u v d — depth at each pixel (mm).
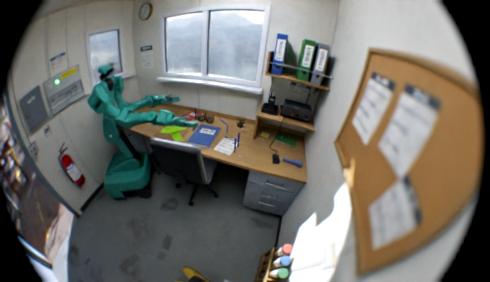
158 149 985
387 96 296
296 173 1052
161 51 1335
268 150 1242
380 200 256
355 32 499
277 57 905
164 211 1373
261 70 1218
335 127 728
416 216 118
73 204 862
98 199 1228
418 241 79
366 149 390
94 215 1044
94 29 713
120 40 1126
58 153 701
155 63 1451
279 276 569
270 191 1199
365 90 434
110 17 816
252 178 1164
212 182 1786
